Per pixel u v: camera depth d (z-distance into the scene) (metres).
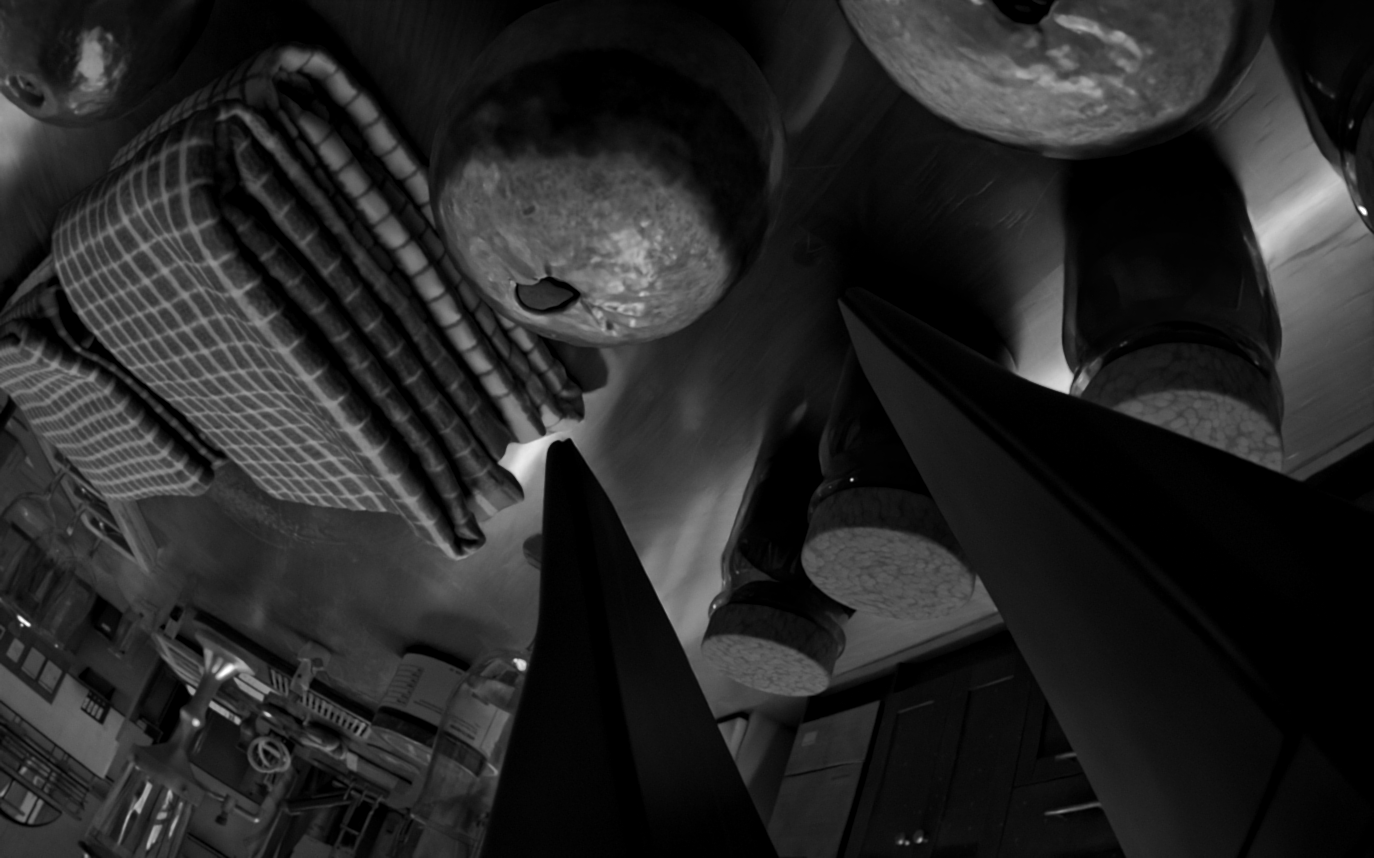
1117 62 0.093
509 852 0.059
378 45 0.220
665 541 0.388
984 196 0.200
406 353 0.249
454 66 0.219
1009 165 0.190
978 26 0.097
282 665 0.967
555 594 0.079
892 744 2.307
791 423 0.294
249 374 0.253
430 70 0.223
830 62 0.186
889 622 0.380
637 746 0.065
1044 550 0.072
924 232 0.215
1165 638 0.055
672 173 0.150
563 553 0.083
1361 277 0.166
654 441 0.329
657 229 0.154
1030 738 1.795
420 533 0.278
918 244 0.218
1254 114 0.151
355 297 0.232
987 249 0.212
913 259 0.223
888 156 0.201
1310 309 0.181
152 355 0.268
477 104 0.152
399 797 1.792
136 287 0.235
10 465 4.717
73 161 0.310
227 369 0.256
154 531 0.752
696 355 0.283
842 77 0.188
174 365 0.267
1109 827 1.417
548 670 0.072
